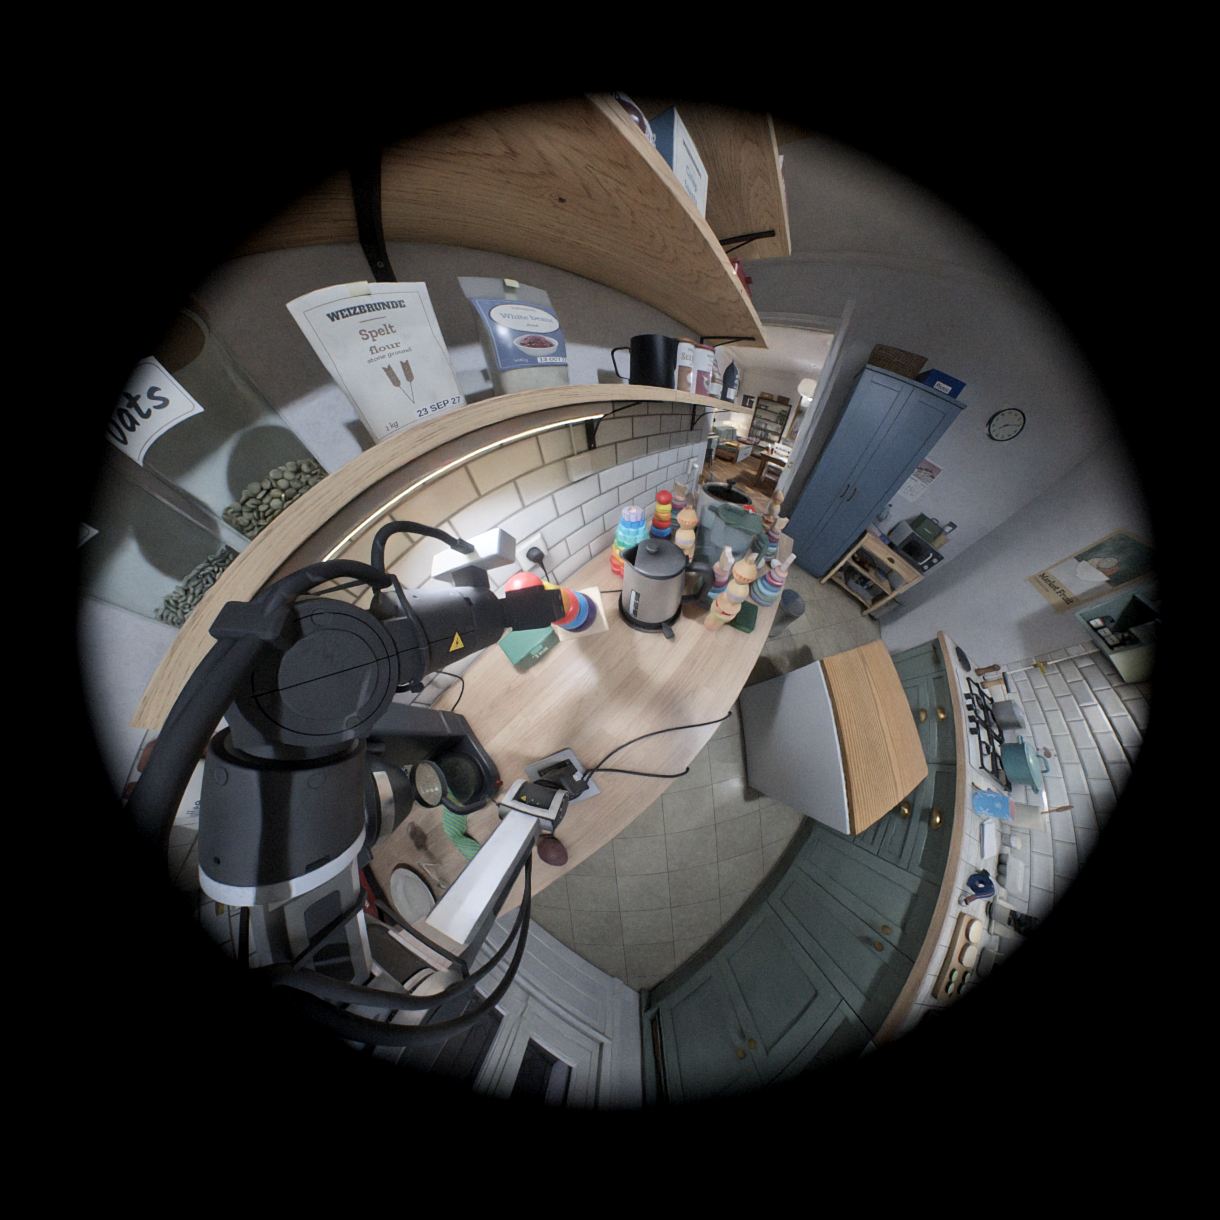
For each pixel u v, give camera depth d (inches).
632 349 6.94
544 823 6.39
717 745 39.69
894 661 26.32
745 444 157.49
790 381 85.15
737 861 18.81
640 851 24.20
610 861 22.59
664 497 21.67
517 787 8.56
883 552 36.15
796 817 22.49
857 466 28.60
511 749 14.64
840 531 46.66
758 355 65.42
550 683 18.65
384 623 2.05
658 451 22.84
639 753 14.64
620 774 13.54
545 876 6.79
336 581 5.45
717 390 13.76
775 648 52.85
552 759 13.96
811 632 54.15
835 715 16.71
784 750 24.57
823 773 14.52
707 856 21.31
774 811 25.40
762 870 15.44
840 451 29.90
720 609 17.17
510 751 14.51
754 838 21.98
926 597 28.38
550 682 18.71
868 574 46.28
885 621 47.98
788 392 95.83
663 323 7.75
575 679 18.87
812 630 54.53
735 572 13.90
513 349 3.39
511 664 19.76
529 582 8.75
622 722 16.41
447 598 3.97
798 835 18.70
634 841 26.09
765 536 17.42
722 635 20.59
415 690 2.65
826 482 40.24
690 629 21.25
